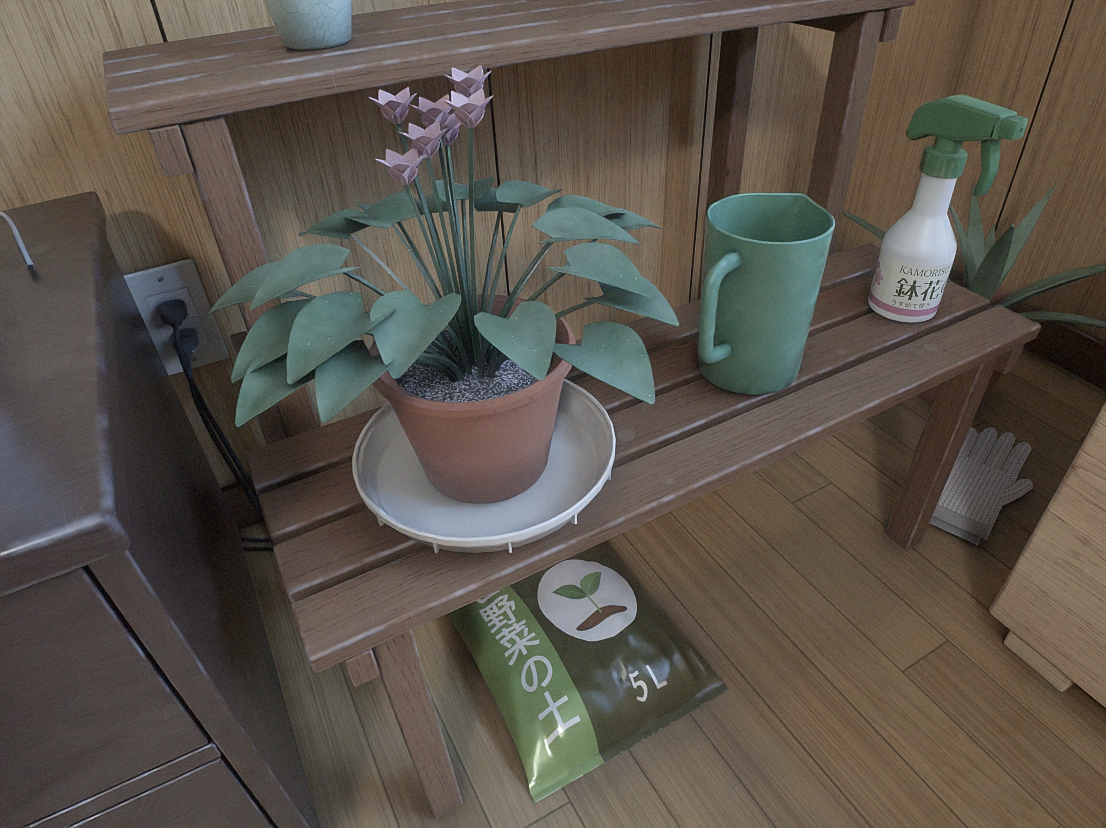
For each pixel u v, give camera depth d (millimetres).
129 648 364
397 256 855
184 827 466
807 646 775
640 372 370
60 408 357
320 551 496
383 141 772
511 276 953
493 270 933
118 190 671
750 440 572
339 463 577
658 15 587
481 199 523
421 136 369
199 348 788
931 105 610
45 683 349
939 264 660
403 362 358
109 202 672
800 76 1009
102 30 598
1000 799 637
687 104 941
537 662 713
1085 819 618
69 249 514
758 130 1026
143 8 604
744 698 730
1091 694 671
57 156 631
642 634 739
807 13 637
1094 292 1086
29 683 345
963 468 953
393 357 359
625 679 707
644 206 999
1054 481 956
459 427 447
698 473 544
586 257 412
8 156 612
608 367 370
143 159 667
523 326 365
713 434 580
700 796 654
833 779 661
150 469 461
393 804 658
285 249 783
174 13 617
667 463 554
